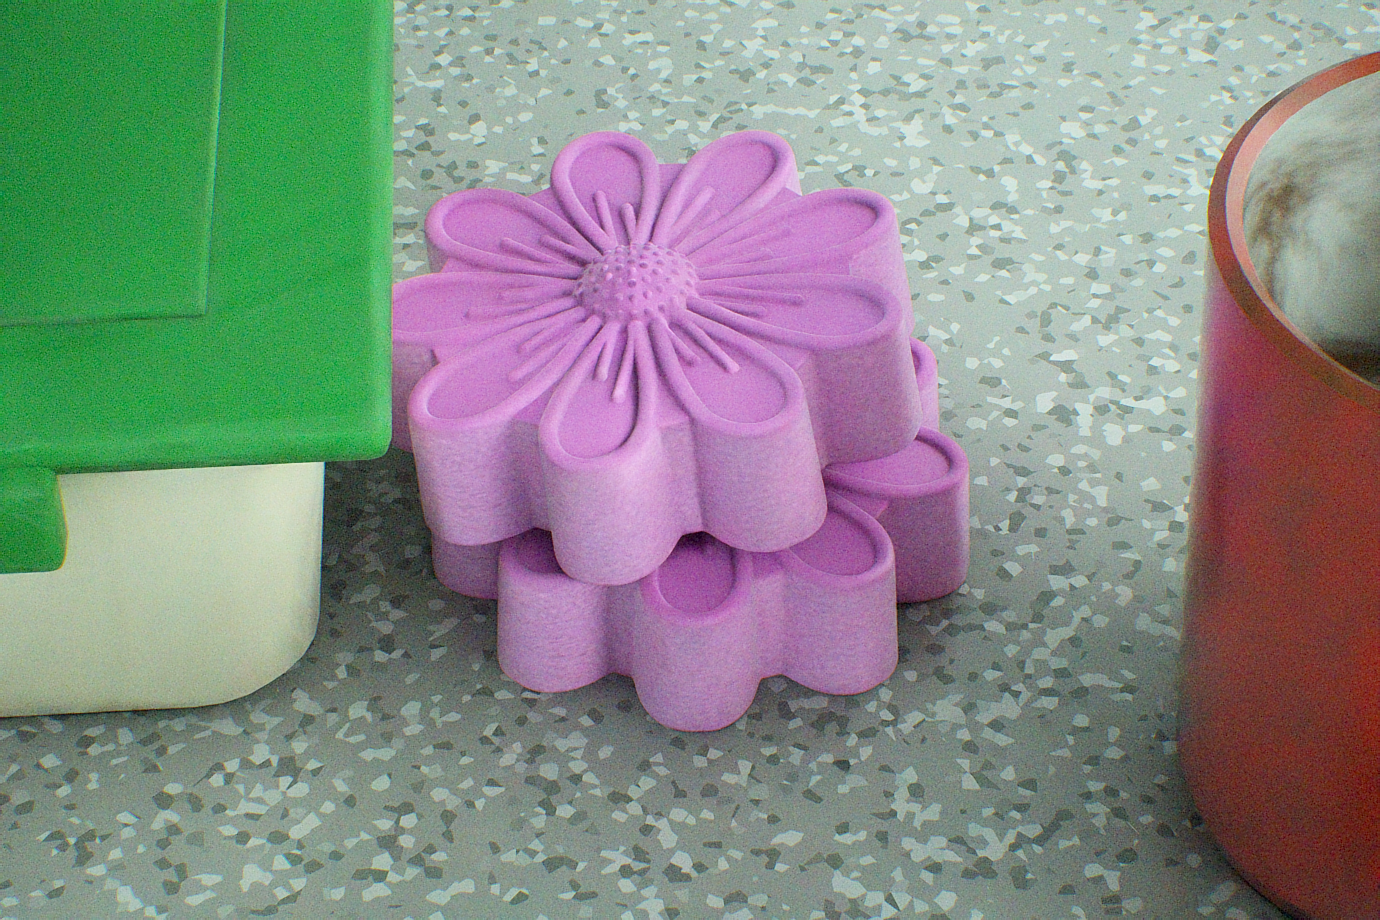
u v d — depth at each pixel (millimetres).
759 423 455
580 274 483
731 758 475
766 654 484
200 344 440
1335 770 427
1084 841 464
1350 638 411
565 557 466
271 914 455
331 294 447
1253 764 440
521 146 580
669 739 478
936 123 584
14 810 470
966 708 482
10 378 435
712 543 478
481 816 468
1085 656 489
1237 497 417
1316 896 444
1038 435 524
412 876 460
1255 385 402
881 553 476
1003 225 563
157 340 440
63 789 472
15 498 424
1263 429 404
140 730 481
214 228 457
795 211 491
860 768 474
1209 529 429
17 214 457
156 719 482
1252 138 422
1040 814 467
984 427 526
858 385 470
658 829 466
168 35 488
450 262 493
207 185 462
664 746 477
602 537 460
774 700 484
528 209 499
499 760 476
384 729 480
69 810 470
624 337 475
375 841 465
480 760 476
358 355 438
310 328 442
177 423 428
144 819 468
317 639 493
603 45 601
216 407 430
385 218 460
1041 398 531
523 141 581
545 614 476
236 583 460
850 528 481
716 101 589
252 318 443
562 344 474
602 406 464
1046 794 470
